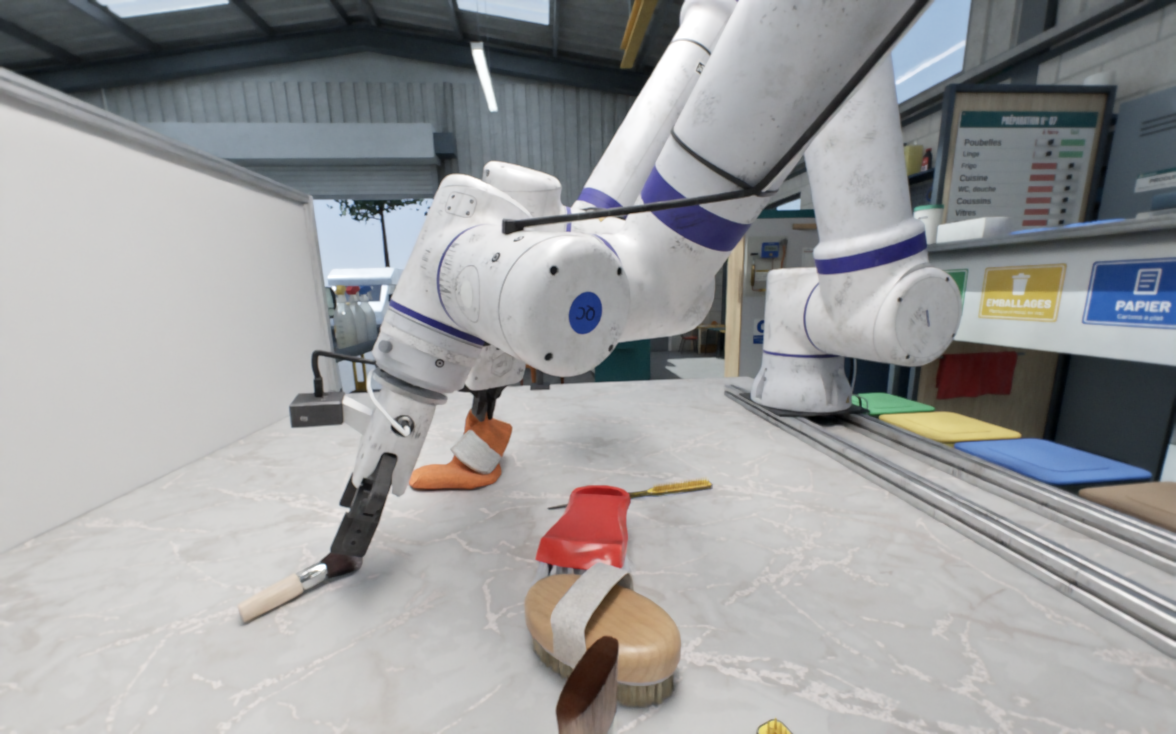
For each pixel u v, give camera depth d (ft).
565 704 0.419
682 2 17.767
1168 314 3.920
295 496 2.156
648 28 19.602
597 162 23.738
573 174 23.751
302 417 1.318
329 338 4.244
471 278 1.068
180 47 21.133
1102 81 7.575
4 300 1.771
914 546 1.609
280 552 1.683
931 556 1.548
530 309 0.912
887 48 0.820
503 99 22.814
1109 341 4.341
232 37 21.140
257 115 21.932
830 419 3.122
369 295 6.695
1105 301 4.356
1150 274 4.025
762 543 1.654
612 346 1.098
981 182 6.701
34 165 1.896
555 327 0.958
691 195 1.116
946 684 1.055
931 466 2.299
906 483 1.926
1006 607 1.298
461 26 21.120
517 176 1.710
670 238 1.193
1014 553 1.486
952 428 5.202
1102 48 7.982
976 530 1.627
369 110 22.322
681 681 1.083
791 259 13.985
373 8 20.500
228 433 2.961
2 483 1.740
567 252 0.924
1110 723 0.953
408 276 1.343
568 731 0.405
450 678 1.110
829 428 2.949
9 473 1.764
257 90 21.748
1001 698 1.016
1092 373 7.076
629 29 11.944
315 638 1.253
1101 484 3.846
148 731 0.994
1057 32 8.320
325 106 22.113
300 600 1.412
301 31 21.433
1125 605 1.197
